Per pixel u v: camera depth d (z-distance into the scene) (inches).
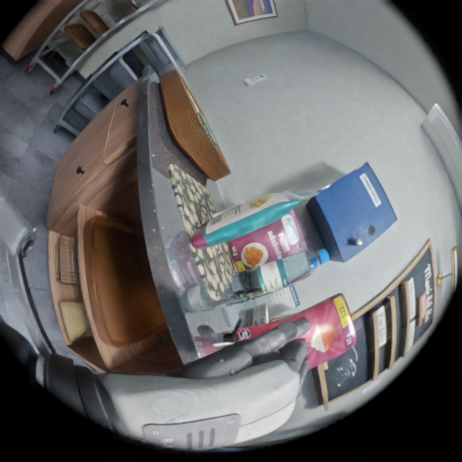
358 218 14.18
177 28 38.72
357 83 25.13
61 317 12.06
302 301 17.64
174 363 10.28
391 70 18.68
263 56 40.22
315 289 17.61
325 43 34.81
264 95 33.13
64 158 23.40
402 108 17.62
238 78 38.78
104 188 16.34
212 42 48.05
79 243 14.23
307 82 30.48
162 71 27.69
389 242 14.45
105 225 17.88
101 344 8.90
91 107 34.70
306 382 9.91
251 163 28.23
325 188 17.04
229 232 8.66
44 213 20.99
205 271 9.32
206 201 16.88
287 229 15.40
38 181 21.07
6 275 6.76
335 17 23.16
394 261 12.80
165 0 24.30
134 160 14.72
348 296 14.89
